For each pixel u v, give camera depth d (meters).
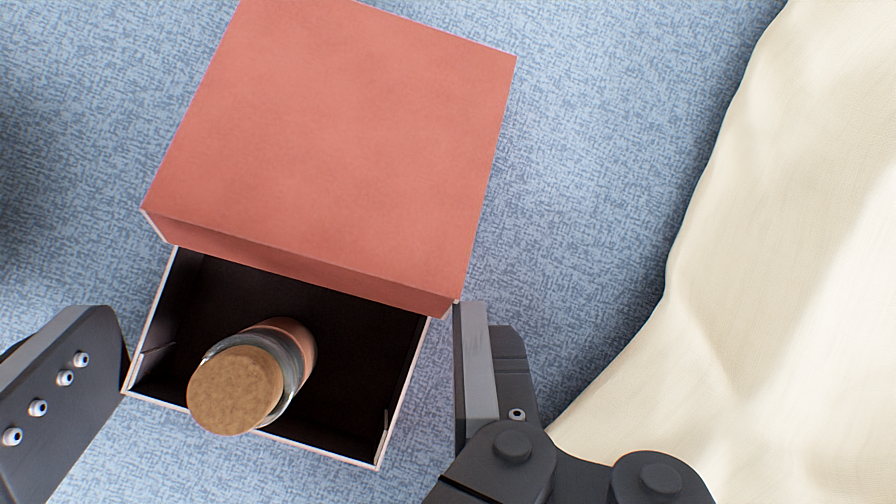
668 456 0.077
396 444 0.147
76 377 0.107
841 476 0.144
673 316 0.136
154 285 0.141
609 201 0.154
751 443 0.137
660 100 0.155
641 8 0.155
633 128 0.155
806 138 0.145
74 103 0.138
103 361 0.115
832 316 0.141
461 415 0.086
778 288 0.141
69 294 0.138
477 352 0.100
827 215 0.141
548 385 0.152
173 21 0.141
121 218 0.140
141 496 0.140
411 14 0.148
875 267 0.144
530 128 0.151
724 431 0.137
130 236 0.140
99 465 0.139
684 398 0.137
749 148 0.143
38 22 0.138
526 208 0.151
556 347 0.152
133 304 0.140
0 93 0.137
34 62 0.137
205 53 0.142
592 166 0.153
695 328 0.138
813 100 0.145
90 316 0.111
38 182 0.138
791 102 0.146
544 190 0.152
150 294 0.140
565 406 0.152
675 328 0.136
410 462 0.148
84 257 0.139
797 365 0.139
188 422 0.141
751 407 0.137
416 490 0.148
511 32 0.151
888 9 0.143
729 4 0.158
